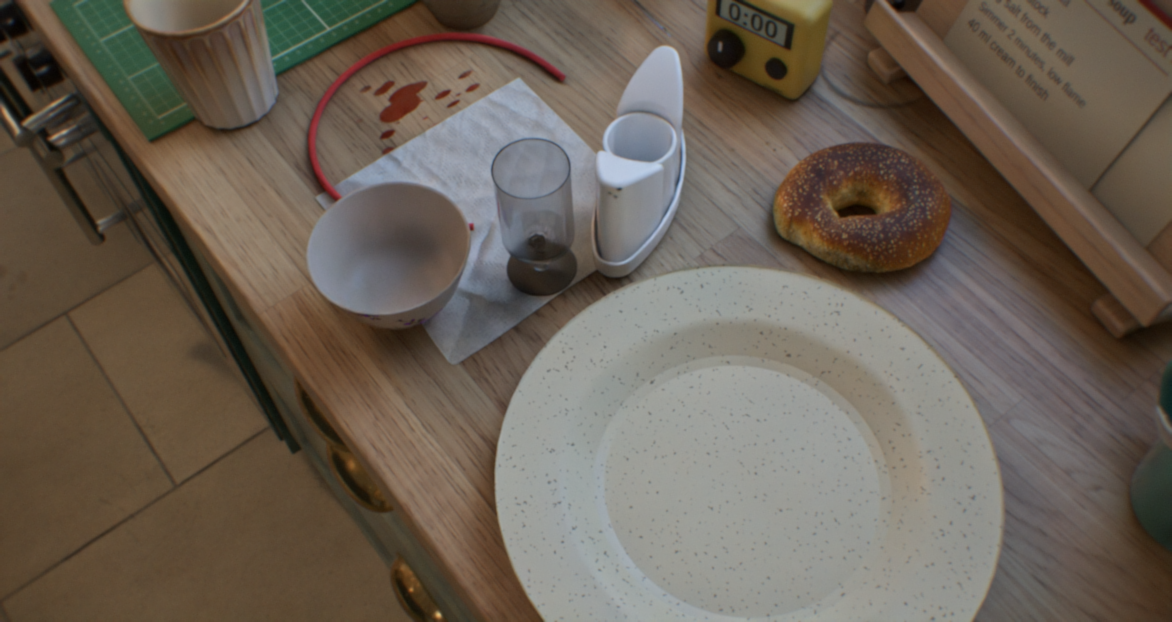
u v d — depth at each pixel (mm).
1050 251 698
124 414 1732
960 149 746
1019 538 600
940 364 632
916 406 622
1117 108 669
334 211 682
